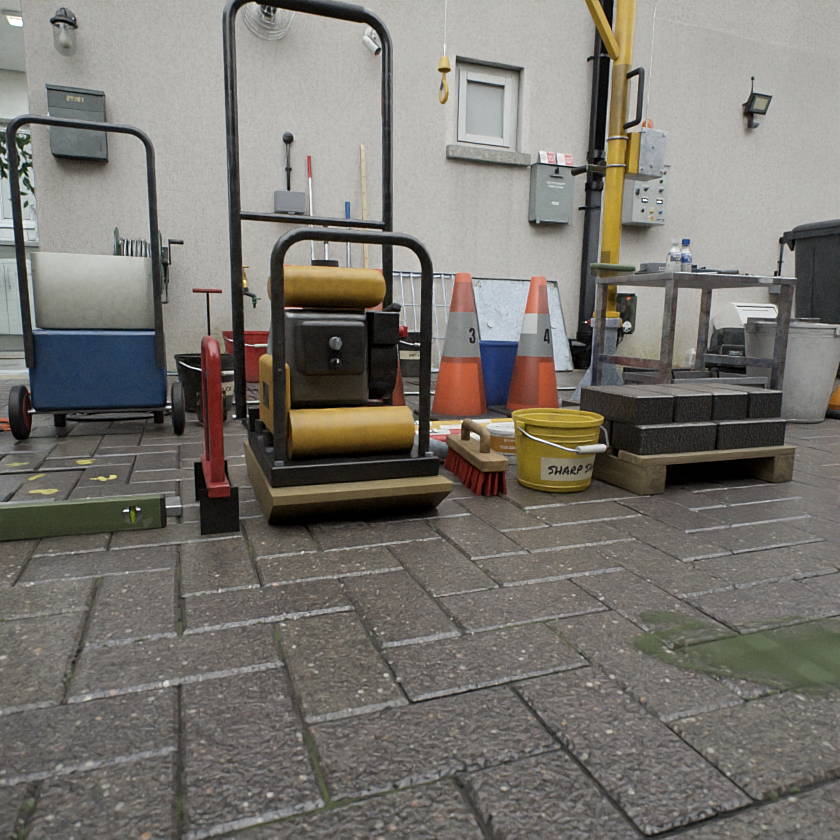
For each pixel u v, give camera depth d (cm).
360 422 112.2
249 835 43.1
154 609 76.0
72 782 47.7
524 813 45.5
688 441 133.9
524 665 65.1
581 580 86.7
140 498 102.7
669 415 133.5
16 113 557.9
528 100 427.0
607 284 226.8
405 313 420.5
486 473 127.6
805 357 221.3
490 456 128.2
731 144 491.0
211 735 53.3
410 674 63.1
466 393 214.4
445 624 73.4
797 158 515.5
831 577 89.7
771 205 514.2
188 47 352.1
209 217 369.8
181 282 369.9
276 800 46.3
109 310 175.4
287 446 113.4
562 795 47.3
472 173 421.2
